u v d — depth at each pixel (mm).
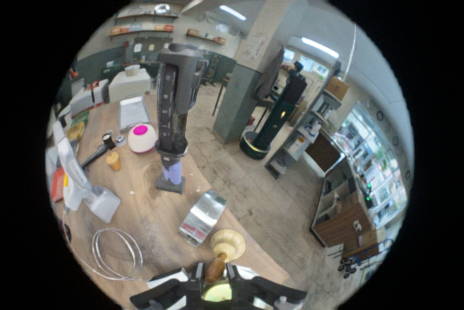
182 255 203
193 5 966
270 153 2244
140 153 348
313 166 2669
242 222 1143
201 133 1921
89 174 193
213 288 134
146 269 136
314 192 1931
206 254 226
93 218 132
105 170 241
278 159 1889
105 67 1212
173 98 124
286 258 925
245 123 1835
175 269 161
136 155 336
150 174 316
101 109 387
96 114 347
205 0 751
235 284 61
